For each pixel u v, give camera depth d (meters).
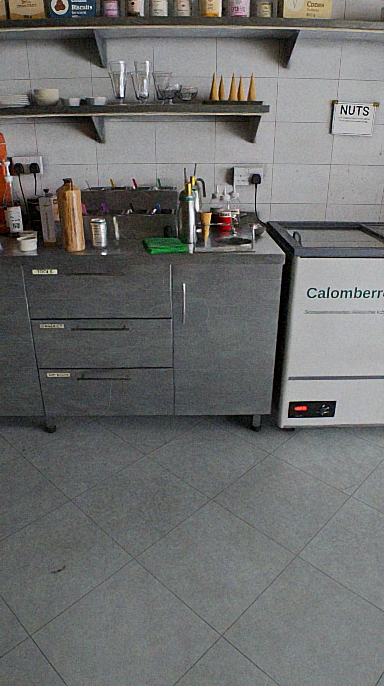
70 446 2.132
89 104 1.996
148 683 1.183
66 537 1.641
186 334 1.958
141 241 2.009
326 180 2.363
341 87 2.181
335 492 1.853
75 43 2.086
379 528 1.674
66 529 1.676
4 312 1.902
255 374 2.043
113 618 1.356
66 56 2.107
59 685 1.173
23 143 2.263
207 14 1.859
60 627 1.326
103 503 1.800
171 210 2.160
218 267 1.840
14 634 1.301
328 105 2.215
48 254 1.800
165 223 2.024
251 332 1.959
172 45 2.098
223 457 2.063
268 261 1.812
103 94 2.180
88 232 2.034
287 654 1.254
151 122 2.236
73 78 2.147
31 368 2.012
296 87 2.180
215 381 2.054
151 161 2.312
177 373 2.034
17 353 1.981
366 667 1.213
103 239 1.869
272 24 1.834
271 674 1.203
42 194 2.368
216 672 1.210
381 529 1.669
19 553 1.572
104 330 1.897
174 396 2.084
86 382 2.045
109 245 1.939
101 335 1.953
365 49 2.113
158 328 1.944
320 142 2.286
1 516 1.728
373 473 1.955
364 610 1.373
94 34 1.882
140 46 2.097
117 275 1.803
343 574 1.495
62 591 1.438
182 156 2.305
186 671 1.213
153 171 2.332
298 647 1.272
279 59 2.129
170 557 1.565
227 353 1.998
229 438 2.193
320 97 2.199
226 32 1.977
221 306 1.908
